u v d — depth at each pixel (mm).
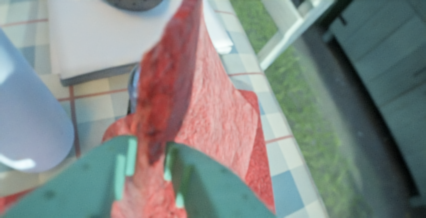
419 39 1034
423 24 993
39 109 98
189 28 56
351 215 1064
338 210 1058
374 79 1323
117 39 189
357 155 1256
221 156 121
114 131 79
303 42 1552
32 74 92
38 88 96
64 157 141
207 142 102
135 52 189
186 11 54
